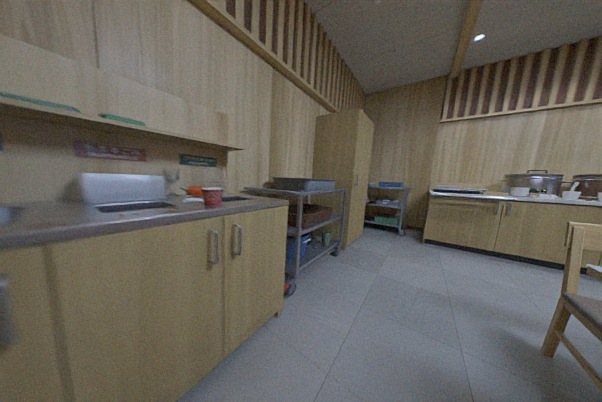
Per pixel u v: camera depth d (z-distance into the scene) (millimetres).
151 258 428
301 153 1799
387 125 2871
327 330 861
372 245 2035
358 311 994
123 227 379
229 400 578
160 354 471
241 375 653
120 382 409
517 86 2043
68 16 595
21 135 543
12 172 539
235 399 582
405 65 2243
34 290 299
